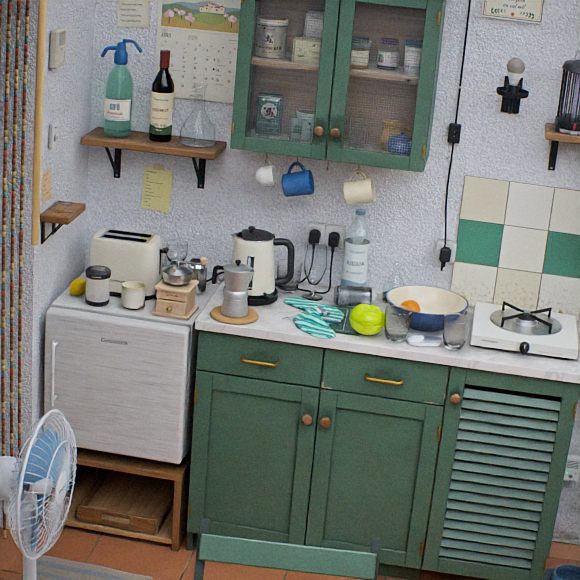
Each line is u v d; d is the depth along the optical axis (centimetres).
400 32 418.4
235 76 407.9
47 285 426.4
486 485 416.4
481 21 413.7
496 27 413.6
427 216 438.1
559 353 404.5
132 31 434.2
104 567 426.9
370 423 415.3
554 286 437.2
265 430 422.4
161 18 430.4
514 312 426.2
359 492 424.0
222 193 447.7
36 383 428.6
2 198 405.2
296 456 422.6
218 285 455.2
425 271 444.5
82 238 457.7
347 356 408.2
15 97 381.3
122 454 432.6
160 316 422.9
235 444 425.9
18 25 373.9
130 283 429.1
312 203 443.3
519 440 409.0
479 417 408.0
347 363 409.0
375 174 436.3
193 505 435.3
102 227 459.1
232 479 430.3
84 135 443.0
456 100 423.6
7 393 427.7
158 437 427.9
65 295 433.2
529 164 426.3
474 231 435.8
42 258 417.7
